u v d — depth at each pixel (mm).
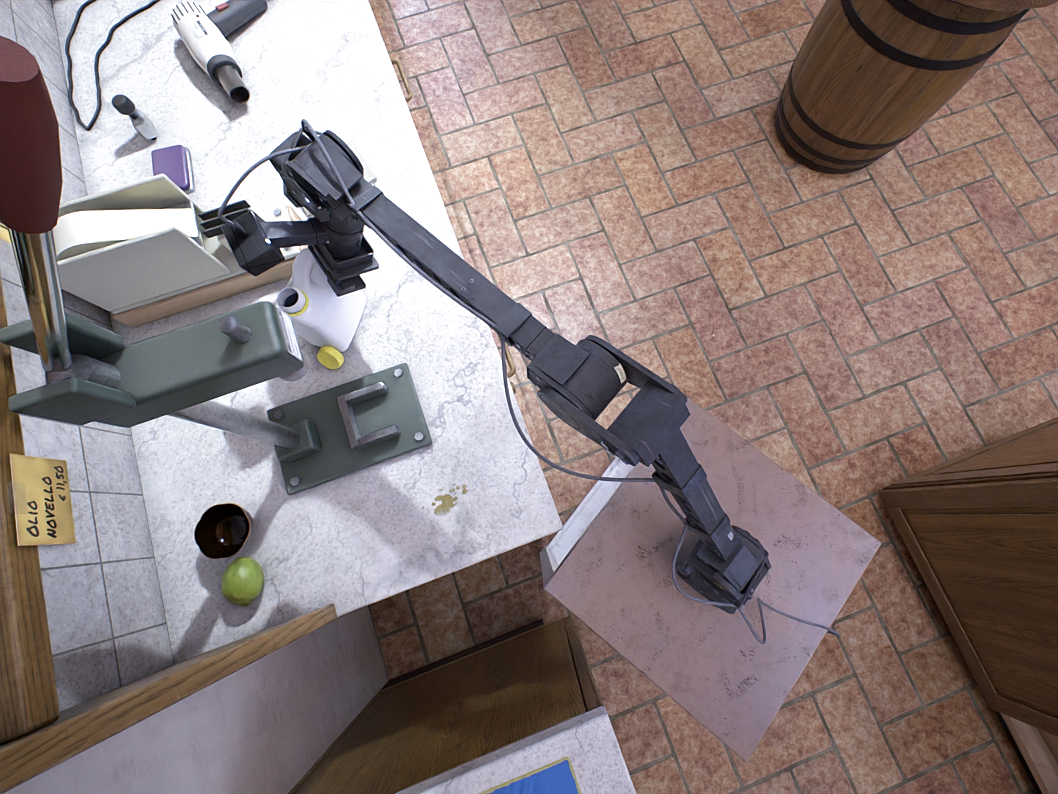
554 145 2049
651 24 2198
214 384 471
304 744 1043
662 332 1864
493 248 1938
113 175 975
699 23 2204
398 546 818
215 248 878
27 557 369
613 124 2075
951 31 1406
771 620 860
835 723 1564
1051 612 1184
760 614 829
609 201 1990
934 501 1409
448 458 852
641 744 1546
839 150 1869
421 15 2200
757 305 1891
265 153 989
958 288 1913
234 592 748
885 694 1584
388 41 2166
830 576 878
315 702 1138
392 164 986
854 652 1612
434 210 962
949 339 1865
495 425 866
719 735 819
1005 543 1239
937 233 1968
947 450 1767
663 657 845
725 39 2182
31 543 373
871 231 1968
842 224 1974
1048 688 1264
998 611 1330
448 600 1640
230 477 842
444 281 554
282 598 798
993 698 1452
